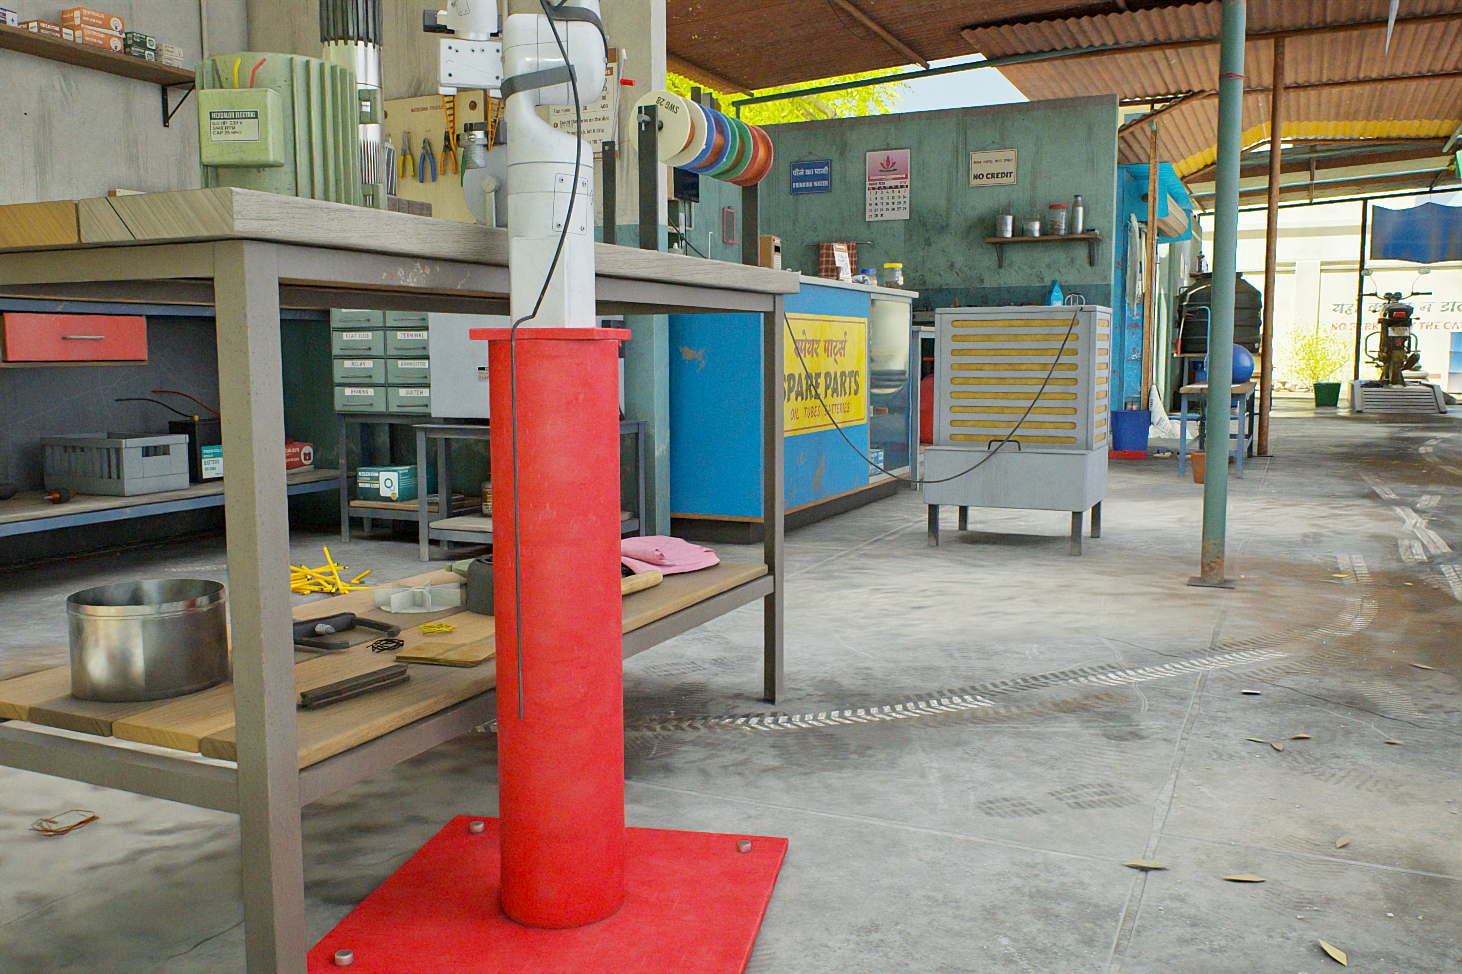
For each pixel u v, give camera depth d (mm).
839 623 2912
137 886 1496
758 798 1774
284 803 1148
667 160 1914
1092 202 7657
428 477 4284
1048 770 1887
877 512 4909
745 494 4062
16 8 3760
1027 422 3994
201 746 1227
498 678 1356
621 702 1381
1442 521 4587
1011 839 1622
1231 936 1351
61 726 1313
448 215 4248
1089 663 2530
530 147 1282
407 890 1443
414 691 1387
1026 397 3988
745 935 1328
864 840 1620
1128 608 3067
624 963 1268
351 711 1311
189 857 1582
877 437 5609
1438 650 2627
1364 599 3165
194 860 1573
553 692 1317
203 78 1218
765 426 2229
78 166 3970
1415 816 1695
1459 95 9291
